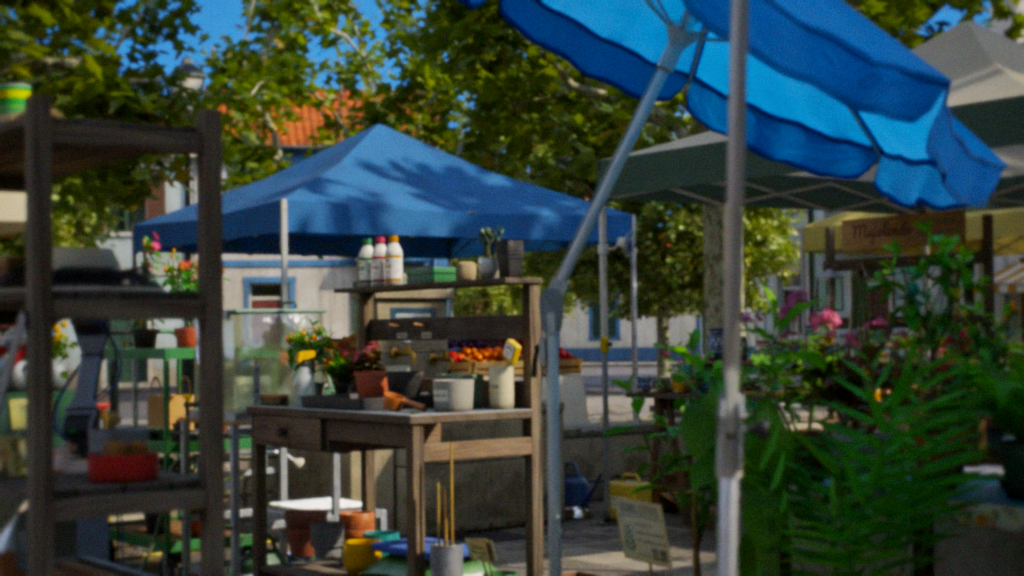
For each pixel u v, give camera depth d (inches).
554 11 182.22
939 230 401.17
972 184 146.15
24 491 102.41
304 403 229.30
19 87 132.04
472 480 343.88
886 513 119.52
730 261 82.62
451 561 199.48
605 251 356.67
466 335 229.82
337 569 233.45
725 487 83.01
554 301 154.41
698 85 187.42
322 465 335.15
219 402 108.86
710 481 131.38
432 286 227.18
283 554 258.04
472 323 228.59
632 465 412.87
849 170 176.87
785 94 176.07
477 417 209.08
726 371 82.90
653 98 153.95
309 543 235.39
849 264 425.11
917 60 129.61
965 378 136.22
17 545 125.52
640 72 185.87
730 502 82.97
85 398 155.31
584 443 403.08
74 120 104.86
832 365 144.85
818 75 125.17
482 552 203.95
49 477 101.32
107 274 108.88
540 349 154.49
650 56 184.55
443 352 364.38
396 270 240.40
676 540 324.47
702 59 182.62
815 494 142.26
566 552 309.25
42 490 101.01
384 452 330.90
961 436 135.14
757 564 131.54
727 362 82.86
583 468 402.61
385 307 354.97
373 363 240.93
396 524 332.01
